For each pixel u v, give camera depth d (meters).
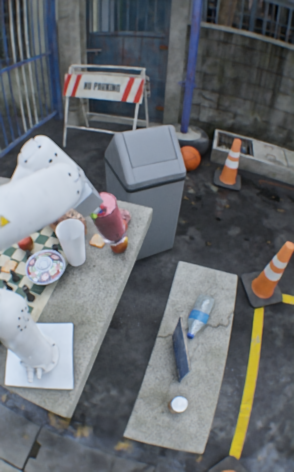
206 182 2.459
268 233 2.046
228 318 1.094
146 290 1.677
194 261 1.840
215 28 2.054
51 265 0.815
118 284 0.863
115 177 1.471
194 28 1.852
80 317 0.778
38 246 0.955
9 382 0.607
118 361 1.363
